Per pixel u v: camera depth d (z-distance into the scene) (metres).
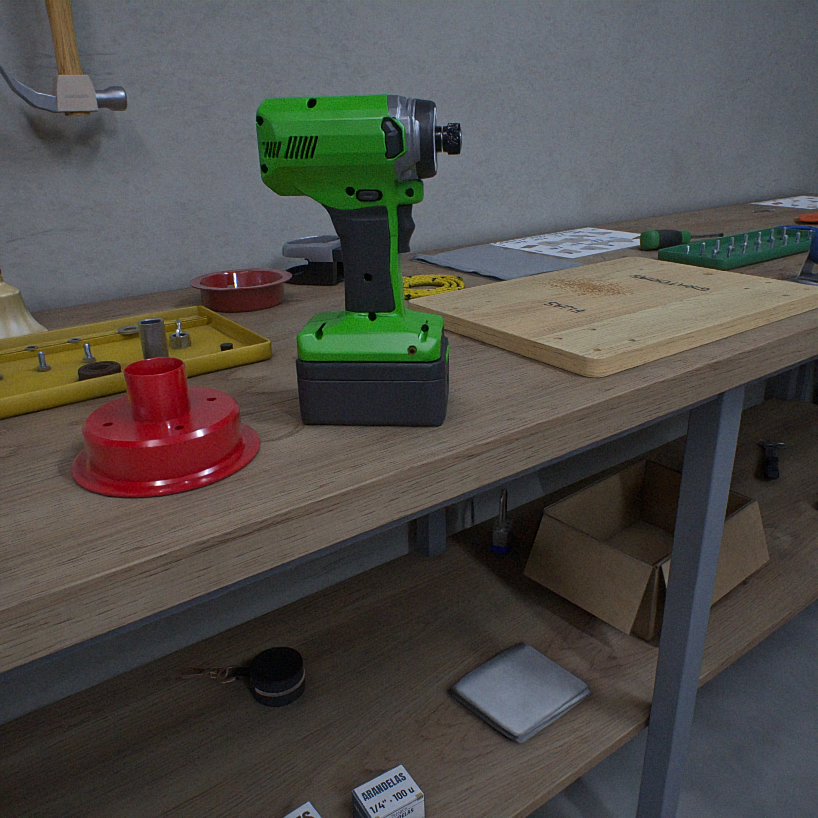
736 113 1.610
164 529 0.404
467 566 1.310
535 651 1.080
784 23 1.618
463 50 1.147
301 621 1.179
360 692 1.029
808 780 1.214
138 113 0.898
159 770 0.912
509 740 0.943
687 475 0.818
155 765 0.919
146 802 0.868
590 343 0.646
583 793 1.206
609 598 1.101
